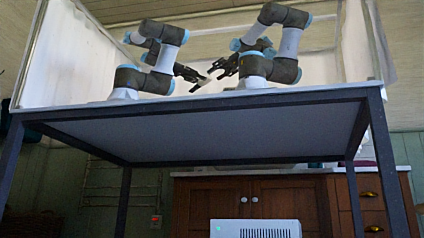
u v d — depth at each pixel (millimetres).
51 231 2418
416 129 2415
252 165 2147
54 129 1491
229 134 1532
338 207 1884
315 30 2966
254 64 1232
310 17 1294
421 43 2698
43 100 1559
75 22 1835
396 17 2841
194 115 1314
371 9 1196
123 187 2044
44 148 3028
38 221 2304
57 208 2815
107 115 1238
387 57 1091
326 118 1317
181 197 2108
